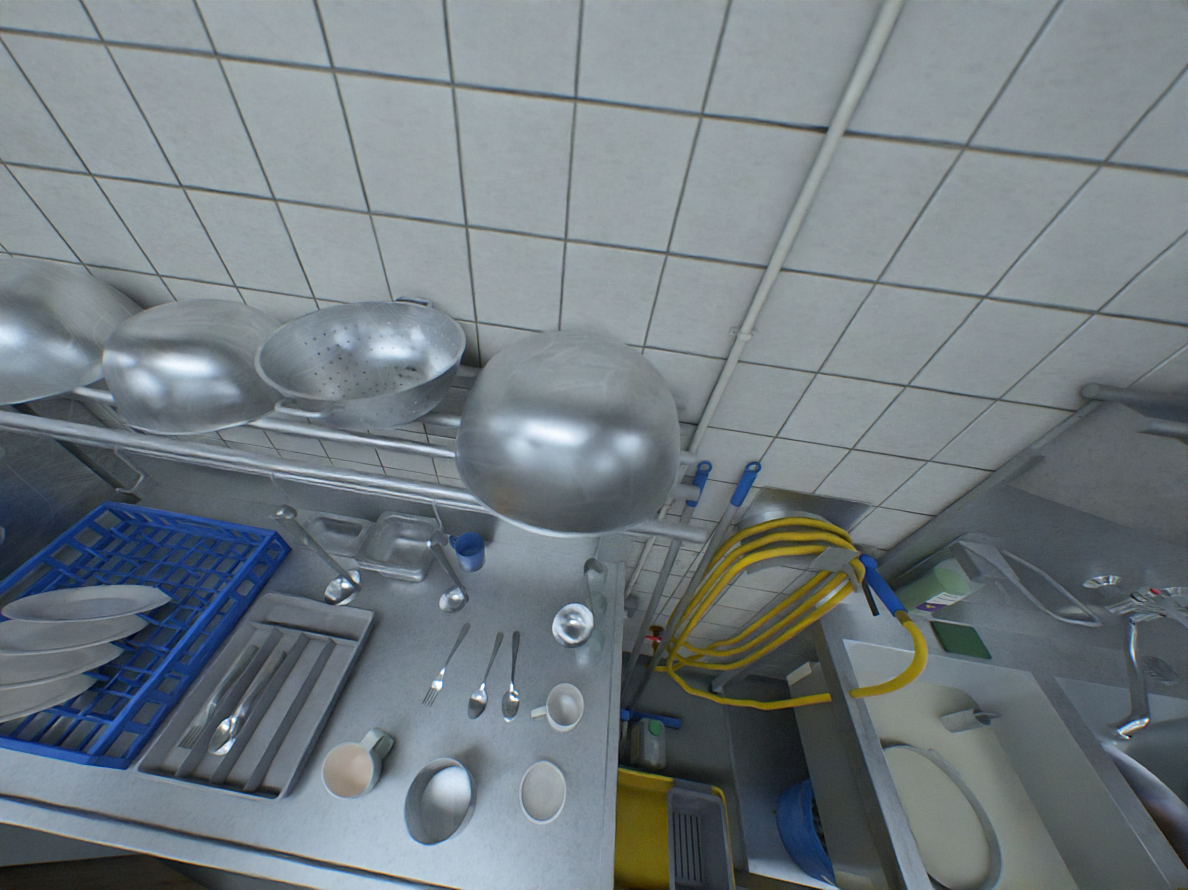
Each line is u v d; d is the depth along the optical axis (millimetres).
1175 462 517
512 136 475
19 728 748
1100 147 409
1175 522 508
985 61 379
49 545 926
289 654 854
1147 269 478
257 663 852
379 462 985
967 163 433
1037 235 469
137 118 519
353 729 804
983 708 1097
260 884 1216
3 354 523
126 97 504
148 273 690
